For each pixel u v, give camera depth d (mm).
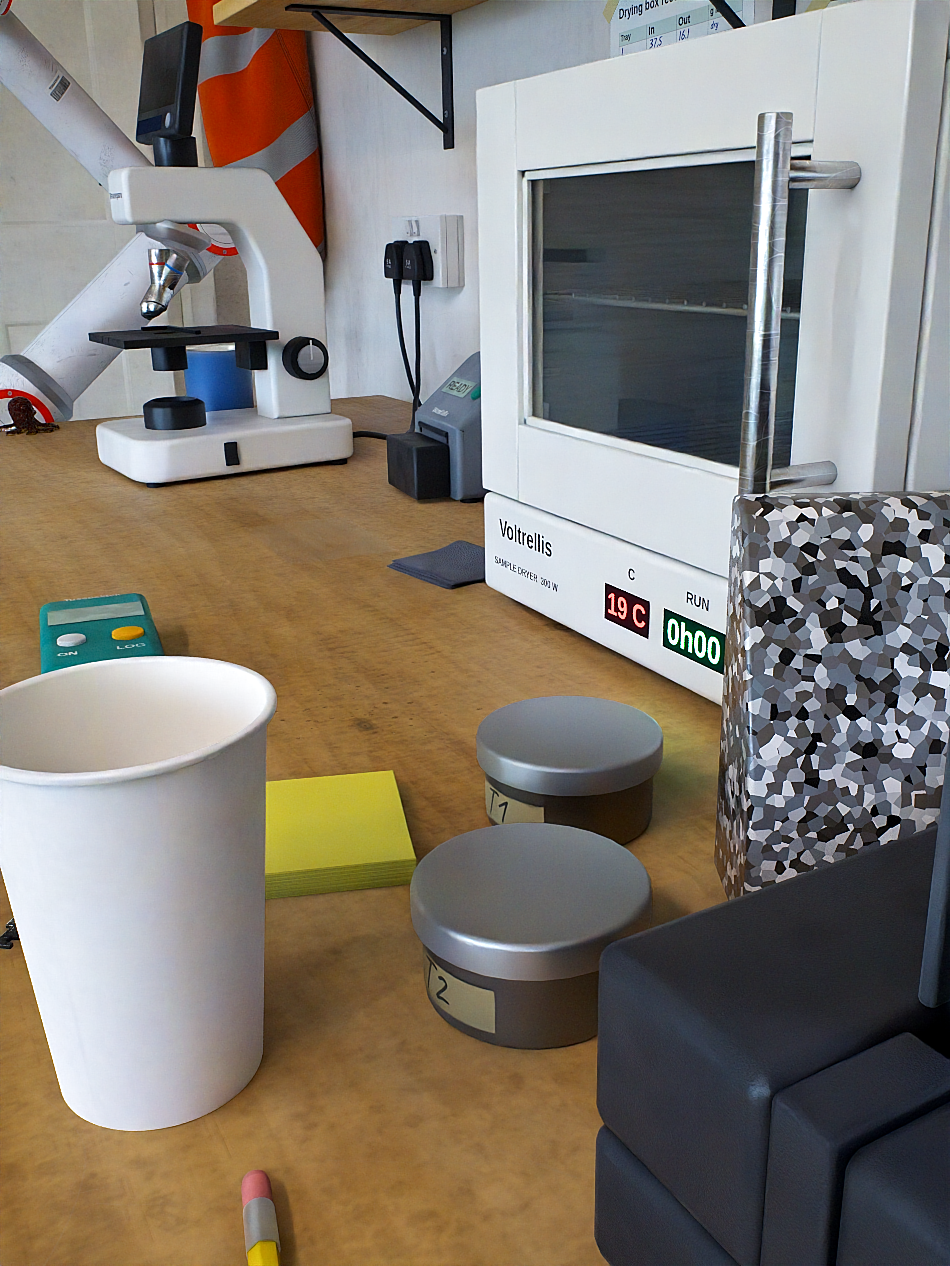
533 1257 273
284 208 1157
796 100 454
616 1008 240
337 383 1937
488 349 701
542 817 443
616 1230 256
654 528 582
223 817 292
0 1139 311
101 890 283
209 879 294
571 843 378
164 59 1078
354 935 399
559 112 596
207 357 1386
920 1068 205
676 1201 237
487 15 1342
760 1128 206
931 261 435
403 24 1474
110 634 618
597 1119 314
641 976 233
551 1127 312
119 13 2604
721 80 488
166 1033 303
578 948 327
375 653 666
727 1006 223
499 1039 340
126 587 801
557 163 605
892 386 442
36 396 1550
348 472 1171
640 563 597
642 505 588
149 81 1114
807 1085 202
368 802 469
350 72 1695
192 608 753
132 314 1613
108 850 279
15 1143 310
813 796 371
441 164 1497
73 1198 292
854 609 373
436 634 695
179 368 1154
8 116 2553
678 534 565
